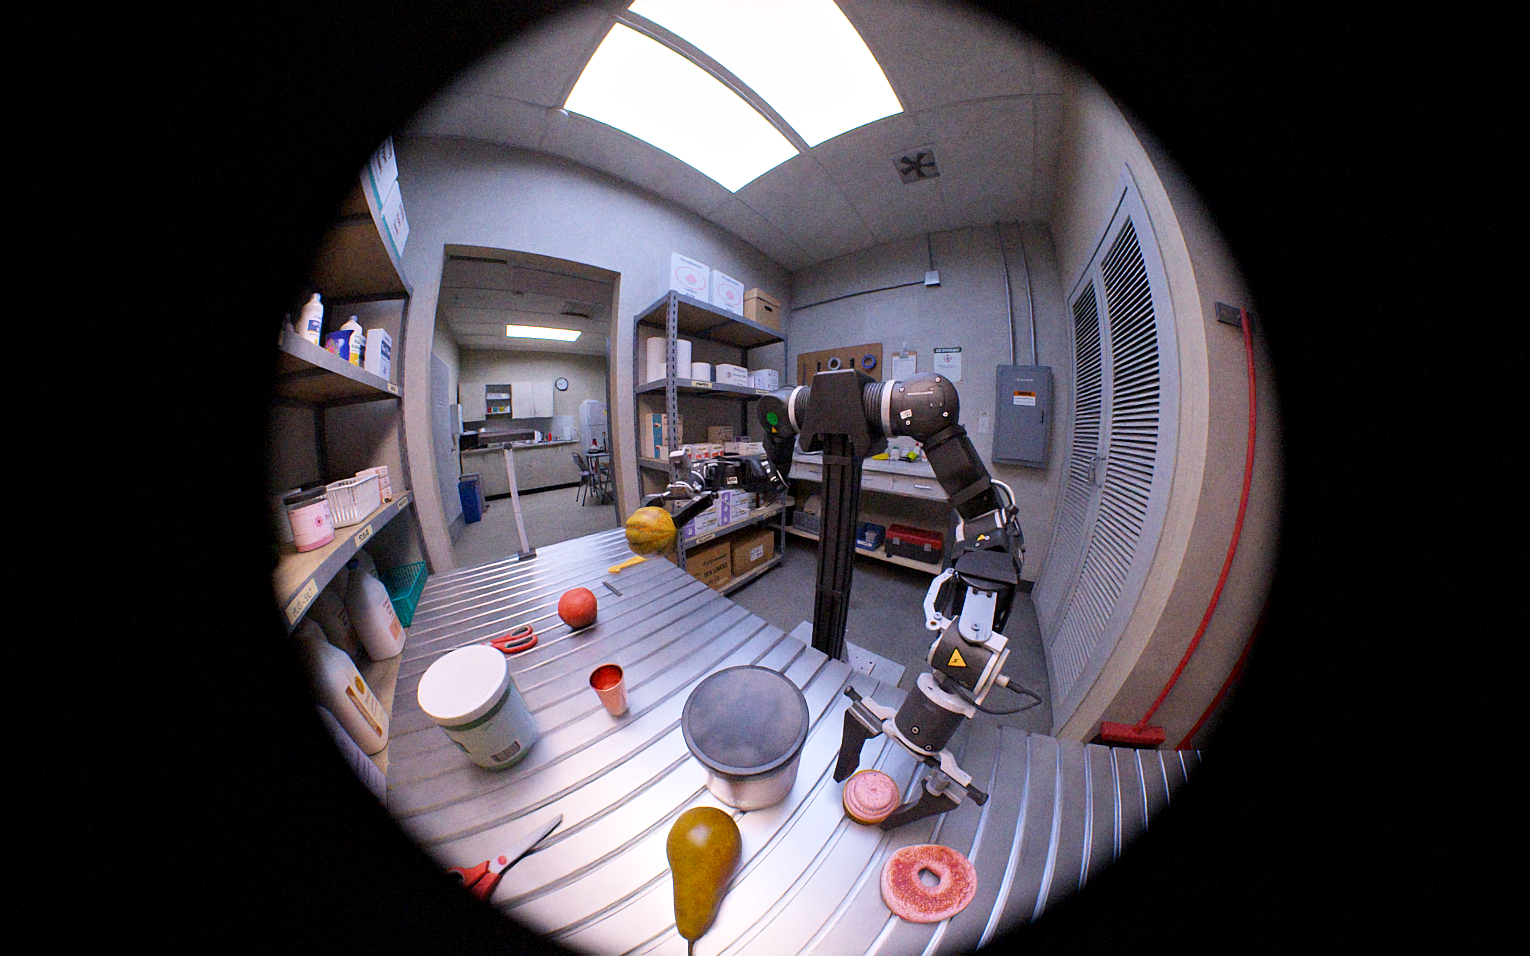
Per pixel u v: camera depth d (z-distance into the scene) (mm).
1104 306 656
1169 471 355
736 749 184
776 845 149
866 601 1674
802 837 158
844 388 449
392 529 577
